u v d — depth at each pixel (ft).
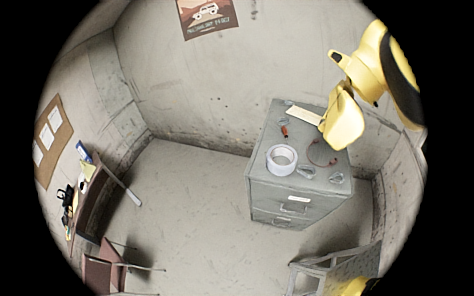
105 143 3.890
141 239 2.848
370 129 1.730
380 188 1.735
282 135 1.827
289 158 1.508
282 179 1.356
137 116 5.495
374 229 1.183
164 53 2.667
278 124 2.012
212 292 1.652
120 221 3.287
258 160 1.600
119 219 3.352
